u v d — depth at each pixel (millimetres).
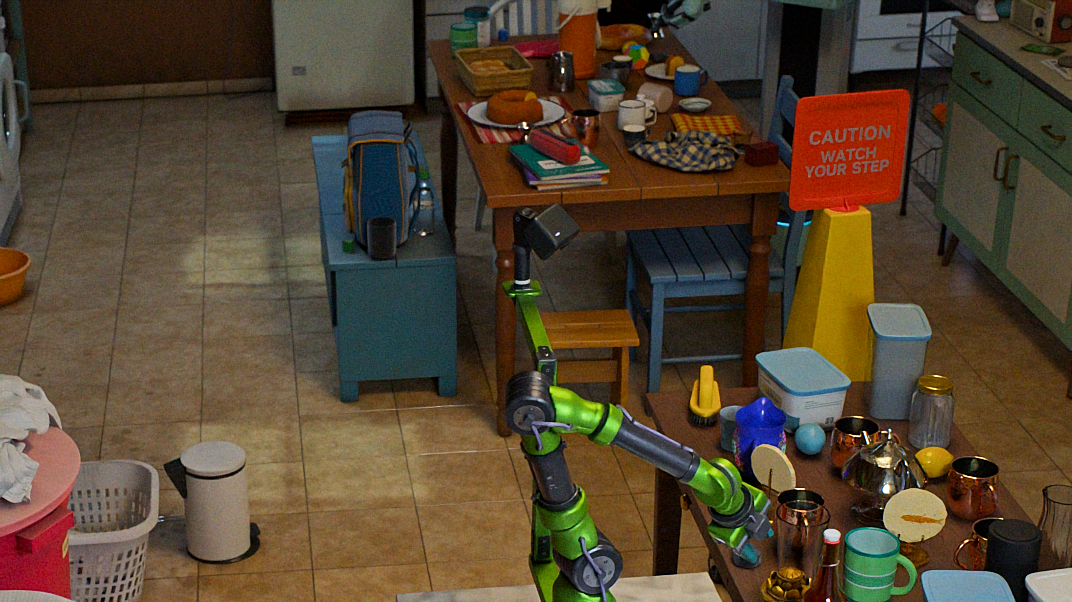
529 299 3126
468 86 5835
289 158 7682
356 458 5270
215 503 4697
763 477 3337
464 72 5832
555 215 3089
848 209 3974
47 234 7001
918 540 3160
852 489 3416
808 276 4078
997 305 6027
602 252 6592
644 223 5075
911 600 3073
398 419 5480
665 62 6006
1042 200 5429
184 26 8415
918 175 7166
